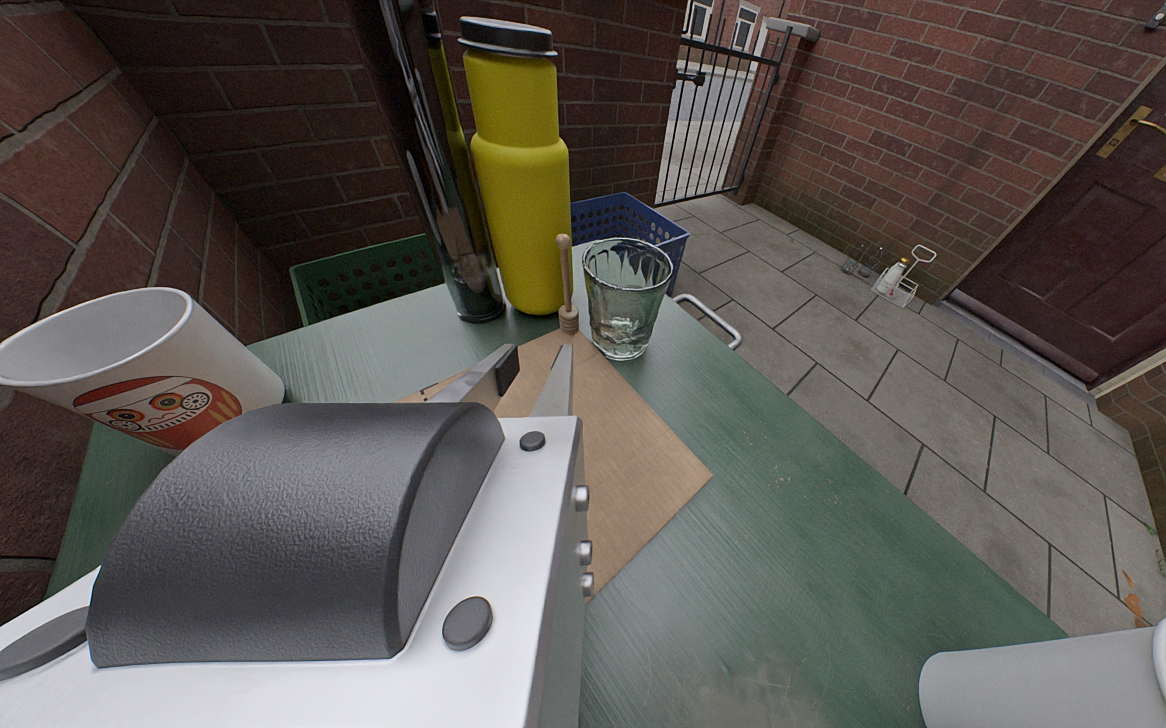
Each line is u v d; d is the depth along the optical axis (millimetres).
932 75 1338
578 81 975
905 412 1118
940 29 1252
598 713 149
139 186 371
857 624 195
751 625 187
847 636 189
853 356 1284
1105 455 1150
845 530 237
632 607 183
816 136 1804
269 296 643
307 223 732
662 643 174
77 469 184
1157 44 872
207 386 163
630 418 268
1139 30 886
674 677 164
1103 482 1047
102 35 399
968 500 907
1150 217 1131
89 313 145
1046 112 1133
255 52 518
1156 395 1183
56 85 305
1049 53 1060
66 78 321
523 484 62
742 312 1349
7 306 188
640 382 301
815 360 1223
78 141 301
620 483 229
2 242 202
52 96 294
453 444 50
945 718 152
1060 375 1500
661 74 1155
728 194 2244
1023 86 1149
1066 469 1061
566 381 139
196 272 425
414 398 243
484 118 201
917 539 241
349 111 666
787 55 1608
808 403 1065
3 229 206
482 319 310
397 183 819
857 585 211
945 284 1641
